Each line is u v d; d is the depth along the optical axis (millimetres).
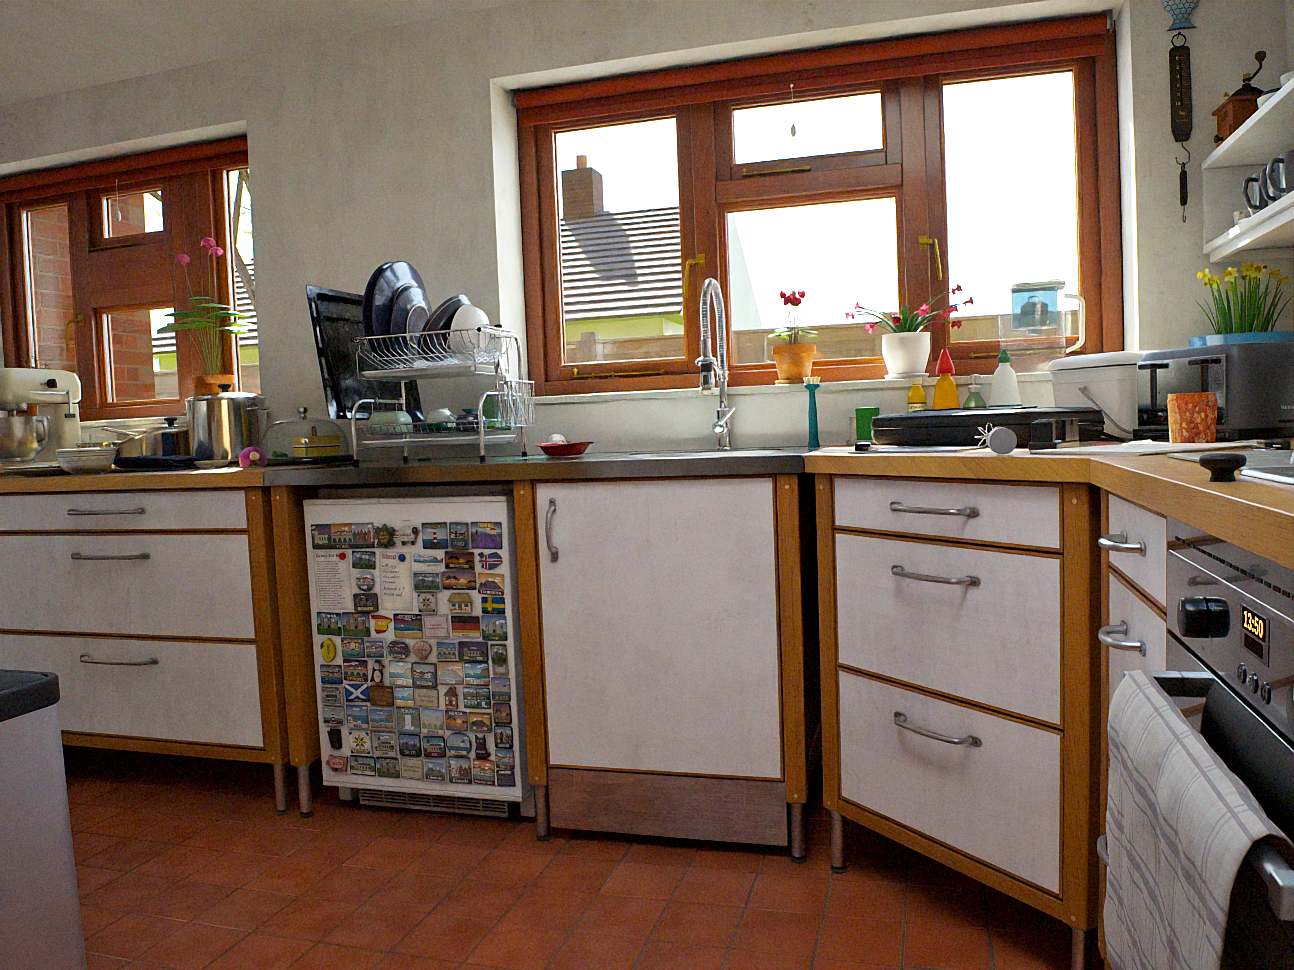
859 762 1971
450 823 2413
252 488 2432
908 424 2119
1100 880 1445
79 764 2933
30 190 3540
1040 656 1565
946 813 1768
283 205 3080
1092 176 2615
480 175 2884
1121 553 1286
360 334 2755
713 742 2151
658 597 2162
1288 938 615
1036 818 1590
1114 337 2610
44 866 1442
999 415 1927
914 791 1838
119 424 3310
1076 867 1518
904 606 1831
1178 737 768
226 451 2901
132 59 3135
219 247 3333
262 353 3142
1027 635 1585
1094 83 2595
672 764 2182
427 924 1909
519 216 3049
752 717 2122
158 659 2566
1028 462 1538
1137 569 1185
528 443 2905
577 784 2257
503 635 2298
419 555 2347
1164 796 740
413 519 2345
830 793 2049
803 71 2734
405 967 1752
